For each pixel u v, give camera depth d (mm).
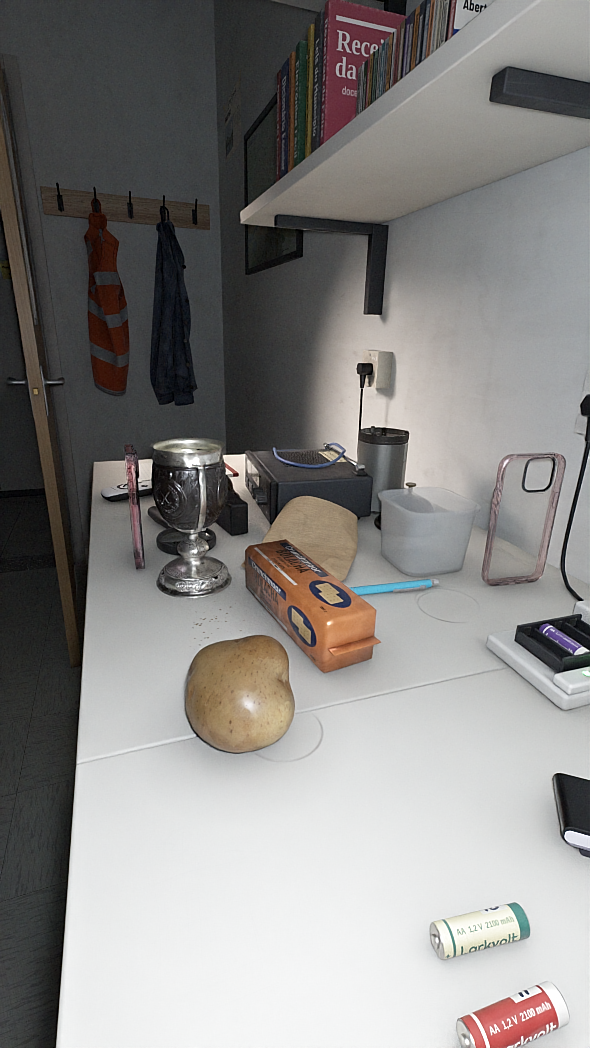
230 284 2386
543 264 714
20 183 2209
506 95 446
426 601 611
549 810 348
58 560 1783
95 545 744
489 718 428
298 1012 244
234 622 557
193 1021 240
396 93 517
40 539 3085
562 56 422
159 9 2149
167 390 2554
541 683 456
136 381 2571
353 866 308
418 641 531
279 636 533
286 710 369
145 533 791
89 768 371
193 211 2396
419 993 252
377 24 803
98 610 574
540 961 266
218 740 362
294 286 1615
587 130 569
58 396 2469
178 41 2201
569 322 683
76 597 2439
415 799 352
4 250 3300
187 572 616
